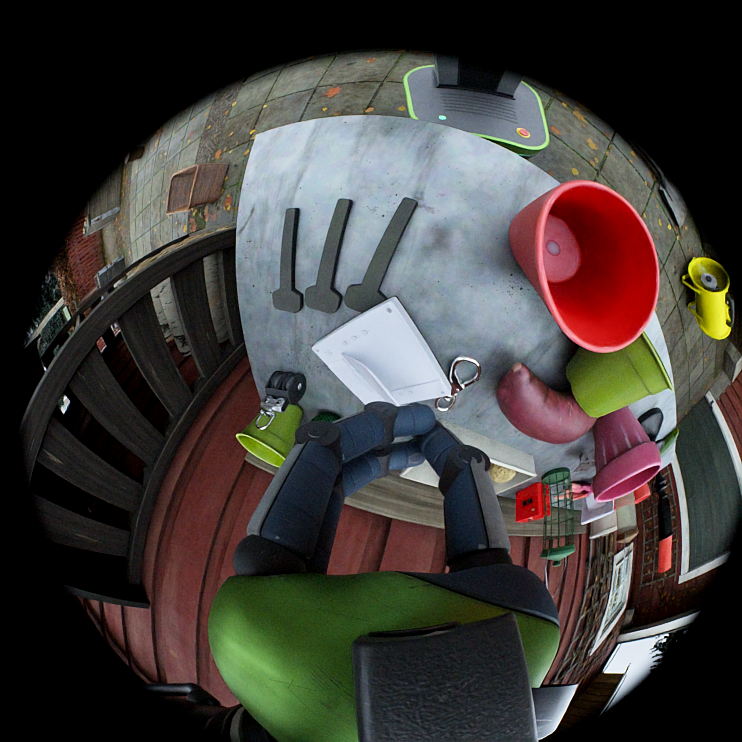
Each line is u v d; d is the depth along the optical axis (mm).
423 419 99
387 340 198
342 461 79
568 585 368
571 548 216
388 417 91
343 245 142
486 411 272
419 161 60
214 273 302
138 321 119
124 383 291
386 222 118
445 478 87
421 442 106
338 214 109
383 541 419
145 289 97
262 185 71
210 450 380
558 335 152
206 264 260
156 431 250
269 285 183
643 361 51
